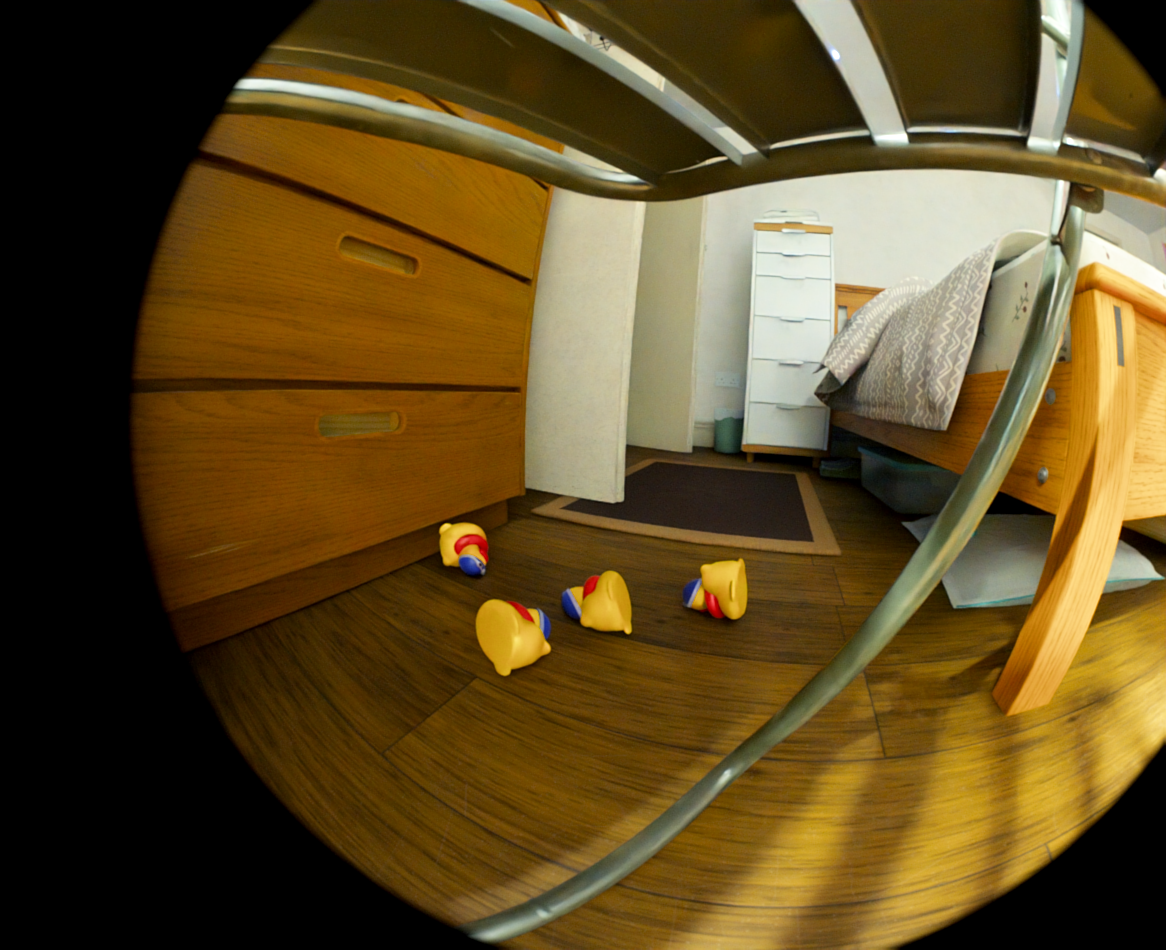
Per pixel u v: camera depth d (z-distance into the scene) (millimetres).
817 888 86
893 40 61
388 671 239
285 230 196
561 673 326
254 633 156
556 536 721
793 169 143
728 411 2095
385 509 401
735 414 2098
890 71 76
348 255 328
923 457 621
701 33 74
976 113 81
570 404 977
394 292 391
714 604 456
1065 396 241
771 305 1741
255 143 100
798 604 516
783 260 1719
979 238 1928
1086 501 196
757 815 165
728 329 2310
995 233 1893
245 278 160
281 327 226
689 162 168
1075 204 80
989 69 55
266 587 201
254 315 185
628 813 163
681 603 513
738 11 62
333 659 210
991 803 110
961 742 197
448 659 296
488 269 580
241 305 164
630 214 926
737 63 88
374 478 384
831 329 1689
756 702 306
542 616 371
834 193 2127
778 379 1750
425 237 440
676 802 168
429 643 311
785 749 238
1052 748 131
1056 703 186
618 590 429
